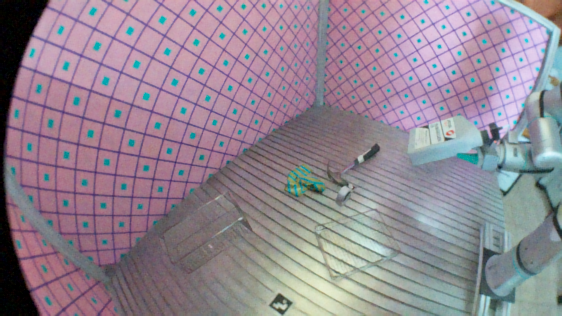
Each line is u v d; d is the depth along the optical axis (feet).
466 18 1.891
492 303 1.246
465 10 1.817
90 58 0.533
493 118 2.541
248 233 1.856
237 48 1.998
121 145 1.158
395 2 2.315
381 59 3.094
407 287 1.536
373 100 3.683
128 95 1.069
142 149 1.407
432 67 2.705
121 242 1.275
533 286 2.864
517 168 1.263
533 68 1.627
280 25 2.387
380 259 1.627
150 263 1.374
